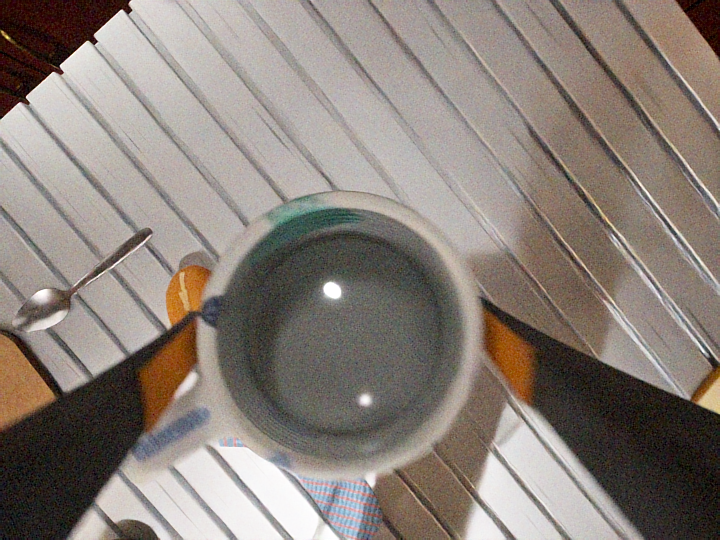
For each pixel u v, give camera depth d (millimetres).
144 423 89
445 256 115
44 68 765
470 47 462
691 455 55
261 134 471
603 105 463
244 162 473
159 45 477
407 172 471
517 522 500
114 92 470
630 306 479
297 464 104
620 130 465
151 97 470
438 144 469
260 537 506
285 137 471
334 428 177
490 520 500
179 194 477
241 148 484
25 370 484
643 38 466
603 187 469
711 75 459
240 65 466
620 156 467
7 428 66
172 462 110
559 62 460
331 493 496
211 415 115
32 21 679
